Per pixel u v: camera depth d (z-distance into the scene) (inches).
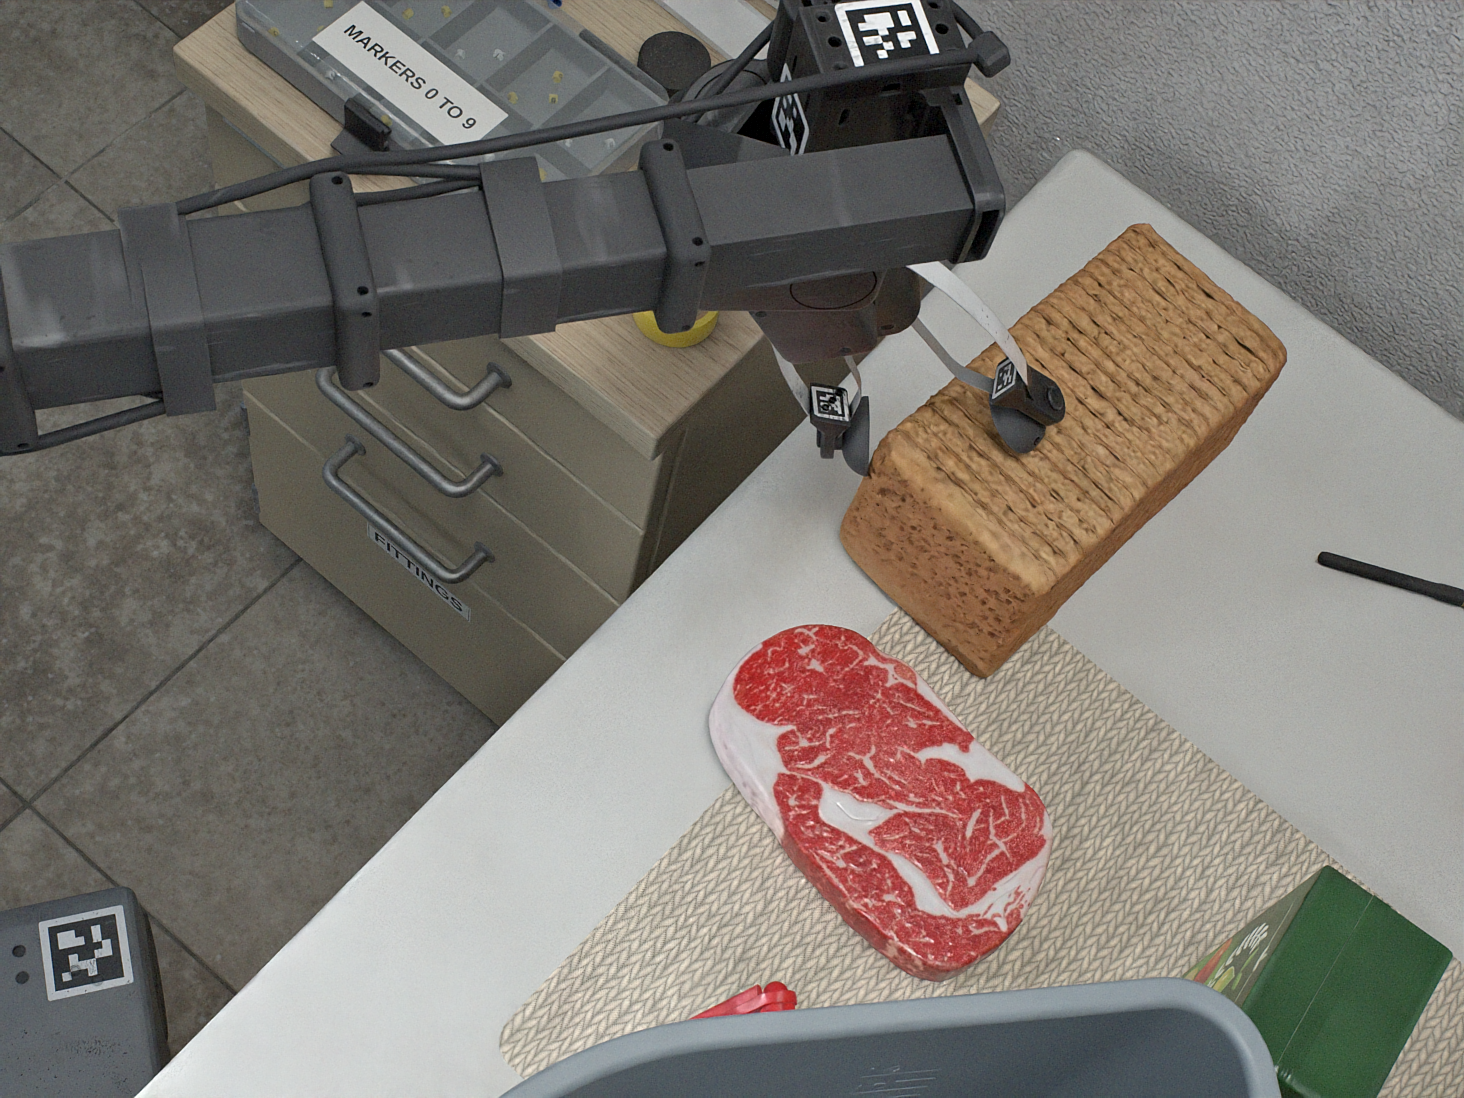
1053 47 50.31
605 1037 37.33
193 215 78.55
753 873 39.14
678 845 39.18
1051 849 39.27
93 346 23.78
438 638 66.22
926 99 26.98
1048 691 41.79
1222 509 44.58
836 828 38.75
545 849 38.95
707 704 40.78
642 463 47.88
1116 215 47.83
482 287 24.95
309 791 68.93
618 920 38.35
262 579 72.17
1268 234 49.77
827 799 38.98
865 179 26.42
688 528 53.78
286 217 24.71
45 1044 58.01
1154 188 51.29
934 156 26.75
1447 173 44.99
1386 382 46.75
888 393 44.72
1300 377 46.47
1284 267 50.17
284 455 64.05
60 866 66.63
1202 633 43.11
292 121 47.63
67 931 59.52
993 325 35.80
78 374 24.21
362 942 37.66
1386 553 44.66
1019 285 46.53
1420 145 44.96
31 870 66.44
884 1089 30.67
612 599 54.70
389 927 37.86
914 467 38.78
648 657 41.06
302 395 59.49
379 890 38.14
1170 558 43.83
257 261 24.38
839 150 26.57
